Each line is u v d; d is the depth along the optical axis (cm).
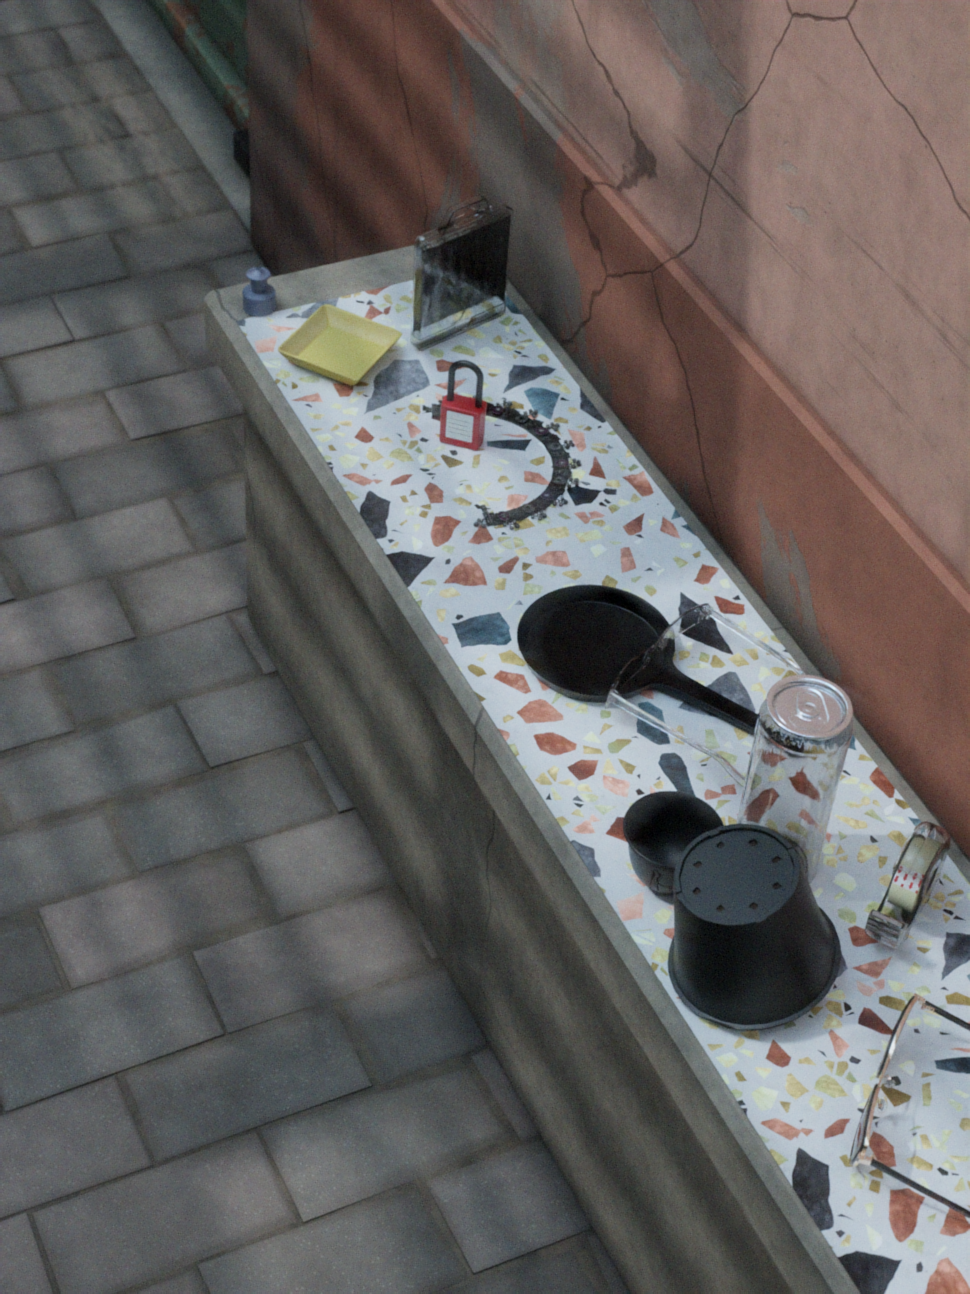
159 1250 189.6
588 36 192.9
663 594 187.2
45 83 318.3
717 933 149.9
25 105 314.6
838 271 166.6
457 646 181.4
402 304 213.7
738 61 171.5
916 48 150.2
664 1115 170.2
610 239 196.9
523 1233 192.7
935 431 160.6
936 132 150.7
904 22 150.7
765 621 185.7
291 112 264.2
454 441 198.8
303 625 224.0
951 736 167.4
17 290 283.6
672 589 187.7
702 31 175.2
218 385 272.3
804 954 152.7
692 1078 155.1
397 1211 193.7
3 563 248.6
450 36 216.4
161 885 217.4
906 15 150.3
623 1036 173.6
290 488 215.3
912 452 164.1
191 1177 194.7
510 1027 198.4
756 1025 154.6
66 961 210.5
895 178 156.6
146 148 307.9
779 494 181.5
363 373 202.6
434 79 222.8
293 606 225.4
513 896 188.2
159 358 275.3
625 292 197.0
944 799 170.8
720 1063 154.2
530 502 194.4
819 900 164.9
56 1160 195.2
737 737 176.1
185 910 215.5
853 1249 144.5
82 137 309.1
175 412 268.1
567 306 208.7
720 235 181.3
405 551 189.1
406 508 193.0
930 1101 152.9
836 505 173.7
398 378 205.6
